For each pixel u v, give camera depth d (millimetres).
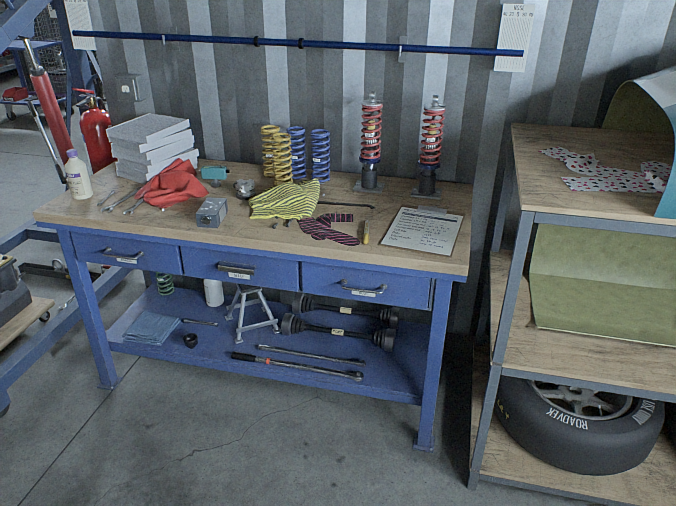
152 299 2542
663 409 1871
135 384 2370
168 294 2564
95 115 2414
